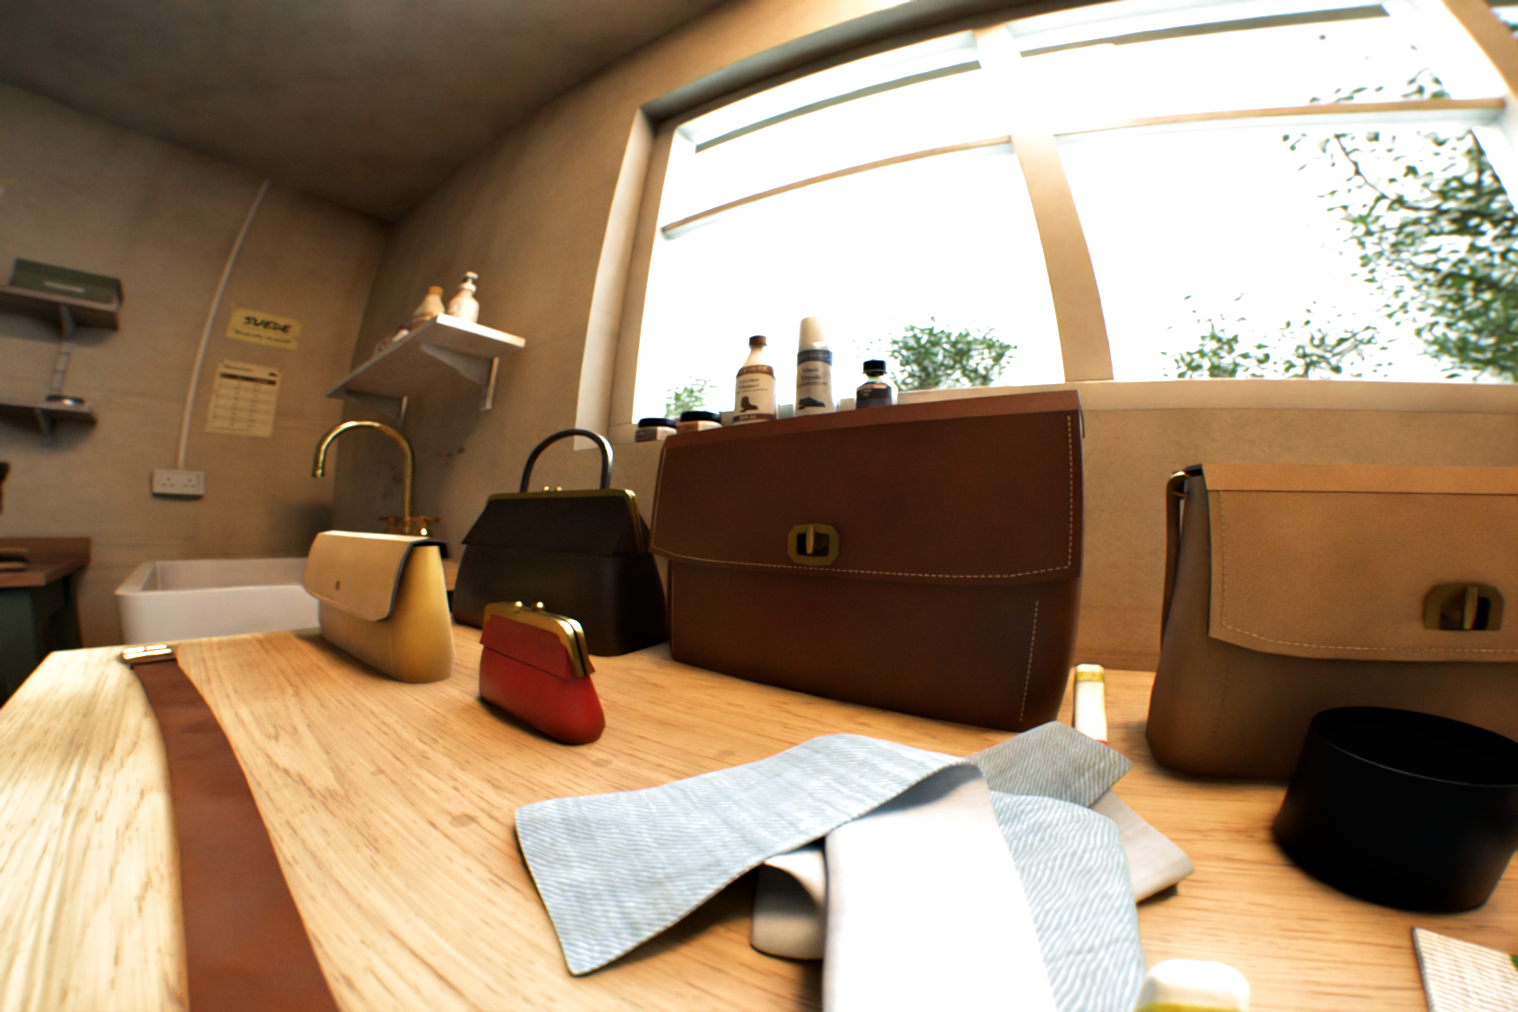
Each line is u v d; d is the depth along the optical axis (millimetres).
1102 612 389
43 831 68
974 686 276
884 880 99
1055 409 253
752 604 371
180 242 795
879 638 312
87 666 201
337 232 1207
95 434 726
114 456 777
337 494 1355
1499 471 113
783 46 556
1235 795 155
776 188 643
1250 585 168
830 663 332
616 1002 77
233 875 85
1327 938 67
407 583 307
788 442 357
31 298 473
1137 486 376
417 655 306
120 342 739
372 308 1328
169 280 806
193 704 191
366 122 834
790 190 632
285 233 1056
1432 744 103
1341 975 54
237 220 912
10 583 383
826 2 507
